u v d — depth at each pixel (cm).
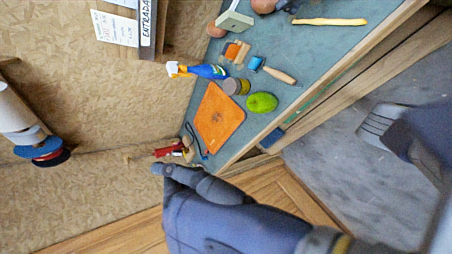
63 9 41.3
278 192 120.0
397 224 83.5
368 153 90.0
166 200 11.8
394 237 85.1
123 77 64.7
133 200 82.8
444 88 66.1
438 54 66.3
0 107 43.5
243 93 48.7
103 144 98.1
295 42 34.5
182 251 10.0
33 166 83.0
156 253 73.1
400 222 82.4
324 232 7.7
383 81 70.0
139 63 62.3
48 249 60.3
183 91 86.2
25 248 59.5
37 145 64.5
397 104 22.5
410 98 74.3
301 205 114.0
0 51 43.3
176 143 112.7
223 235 8.6
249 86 47.7
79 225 69.0
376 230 91.3
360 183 95.0
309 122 100.7
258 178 123.5
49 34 44.4
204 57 71.5
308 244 7.1
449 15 54.3
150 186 91.1
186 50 65.7
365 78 75.0
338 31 27.7
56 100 61.7
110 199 80.3
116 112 79.6
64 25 44.0
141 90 74.1
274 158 141.4
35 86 54.4
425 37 59.1
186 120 104.3
